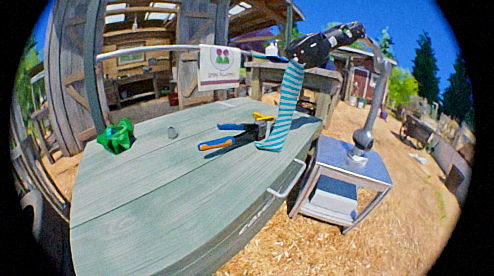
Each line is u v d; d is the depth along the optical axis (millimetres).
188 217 184
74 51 459
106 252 70
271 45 1031
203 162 320
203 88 1047
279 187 463
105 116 1153
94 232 86
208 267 280
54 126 486
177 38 1656
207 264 261
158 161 305
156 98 3589
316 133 837
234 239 325
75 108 719
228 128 327
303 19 3218
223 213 200
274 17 3065
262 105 818
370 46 272
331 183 639
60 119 577
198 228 168
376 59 303
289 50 268
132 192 201
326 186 624
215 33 2052
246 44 20485
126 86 3093
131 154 313
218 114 638
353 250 385
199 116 608
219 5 1792
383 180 334
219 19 1970
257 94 1079
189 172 288
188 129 481
